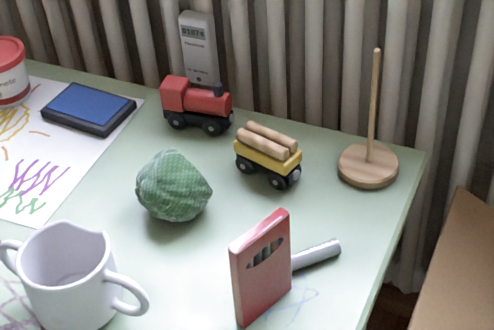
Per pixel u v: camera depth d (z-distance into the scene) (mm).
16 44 808
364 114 907
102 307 563
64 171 734
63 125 790
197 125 779
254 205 684
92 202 699
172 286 618
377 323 1172
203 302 603
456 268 691
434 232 1042
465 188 841
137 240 659
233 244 524
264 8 867
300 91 928
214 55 844
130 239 661
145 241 658
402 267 965
